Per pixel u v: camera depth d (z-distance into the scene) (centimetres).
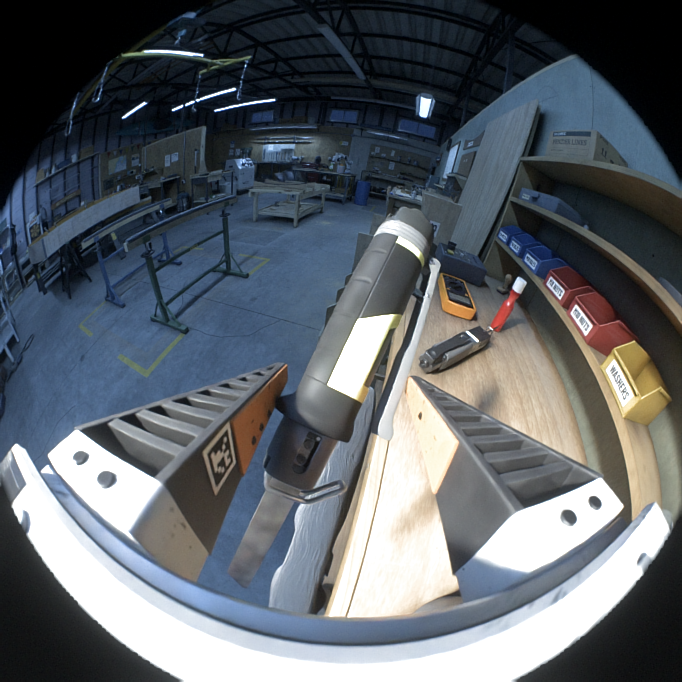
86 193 253.9
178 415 5.2
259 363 145.1
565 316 34.7
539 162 41.9
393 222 11.0
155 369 124.2
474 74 138.3
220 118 560.4
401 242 10.6
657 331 16.1
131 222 365.5
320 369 9.2
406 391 10.9
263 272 226.7
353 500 76.2
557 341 52.8
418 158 591.5
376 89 355.1
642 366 18.9
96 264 213.1
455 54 143.7
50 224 171.1
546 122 43.7
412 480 27.1
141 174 321.2
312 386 9.1
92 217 146.4
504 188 76.1
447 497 5.2
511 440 5.2
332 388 9.0
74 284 171.9
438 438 6.5
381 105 454.4
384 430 10.2
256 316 176.7
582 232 28.6
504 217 69.3
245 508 84.2
